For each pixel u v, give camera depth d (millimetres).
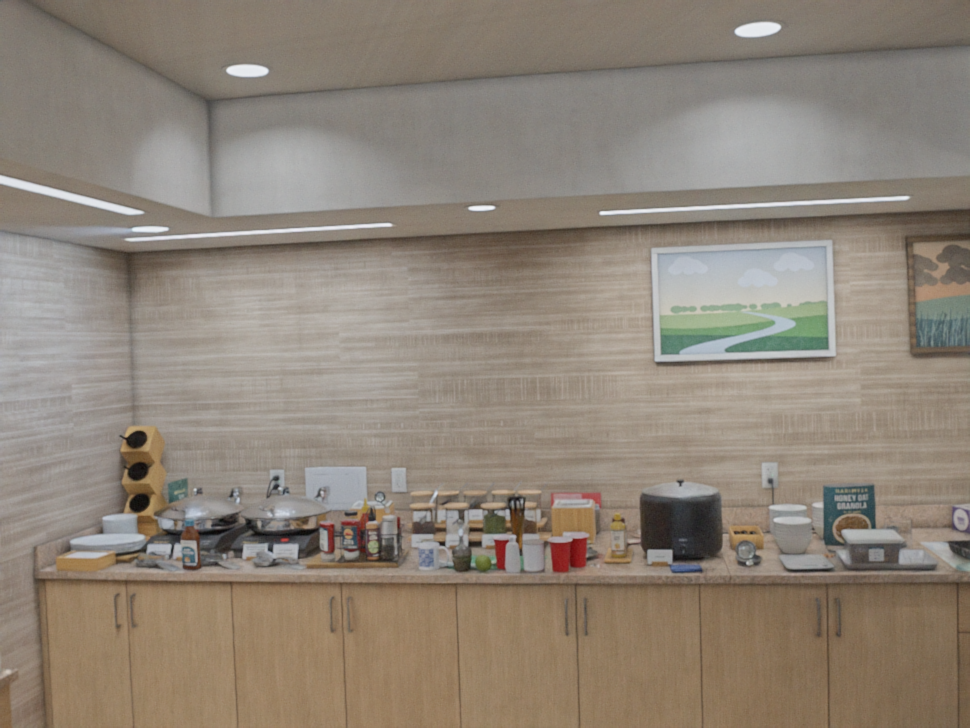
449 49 3273
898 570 3595
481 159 3645
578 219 4273
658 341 4518
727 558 3914
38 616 4107
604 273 4574
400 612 3869
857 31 3195
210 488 4903
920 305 4346
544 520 4547
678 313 4515
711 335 4494
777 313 4445
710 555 3924
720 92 3504
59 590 4102
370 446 4768
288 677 3948
